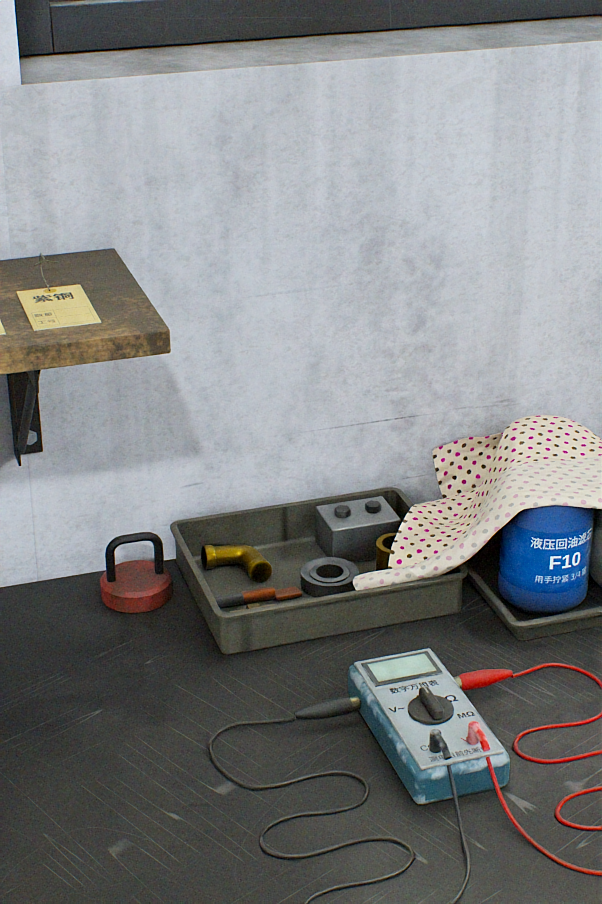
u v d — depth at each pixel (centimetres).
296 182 163.5
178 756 143.0
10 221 155.8
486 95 166.0
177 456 172.5
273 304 168.5
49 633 161.7
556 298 179.2
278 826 134.2
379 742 143.4
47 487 169.2
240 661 156.9
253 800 137.3
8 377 161.0
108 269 154.0
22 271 153.6
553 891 126.8
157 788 138.9
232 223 163.2
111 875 128.8
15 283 150.5
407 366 176.9
